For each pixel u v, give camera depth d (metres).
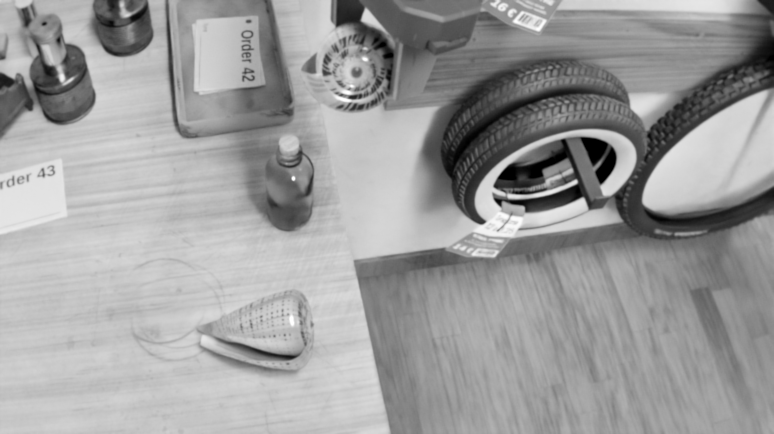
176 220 0.622
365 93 0.443
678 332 1.579
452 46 0.383
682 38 1.060
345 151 1.183
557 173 1.215
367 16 0.933
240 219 0.629
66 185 0.628
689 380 1.521
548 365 1.510
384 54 0.432
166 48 0.721
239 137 0.673
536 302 1.582
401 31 0.376
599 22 0.998
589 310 1.585
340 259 0.620
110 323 0.568
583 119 0.974
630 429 1.453
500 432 1.427
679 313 1.605
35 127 0.656
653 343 1.560
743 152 1.466
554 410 1.461
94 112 0.672
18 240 0.594
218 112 0.680
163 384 0.548
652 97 1.221
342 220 0.640
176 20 0.736
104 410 0.531
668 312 1.603
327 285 0.607
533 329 1.549
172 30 0.701
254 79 0.699
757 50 1.119
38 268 0.584
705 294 1.638
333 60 0.430
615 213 1.584
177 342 0.567
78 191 0.626
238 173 0.653
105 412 0.531
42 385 0.534
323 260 0.618
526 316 1.563
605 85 1.027
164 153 0.656
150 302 0.581
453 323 1.538
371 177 1.264
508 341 1.529
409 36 0.378
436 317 1.541
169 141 0.663
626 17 0.998
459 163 1.056
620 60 1.083
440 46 0.377
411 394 1.450
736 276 1.673
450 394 1.458
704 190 1.584
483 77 1.060
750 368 1.550
